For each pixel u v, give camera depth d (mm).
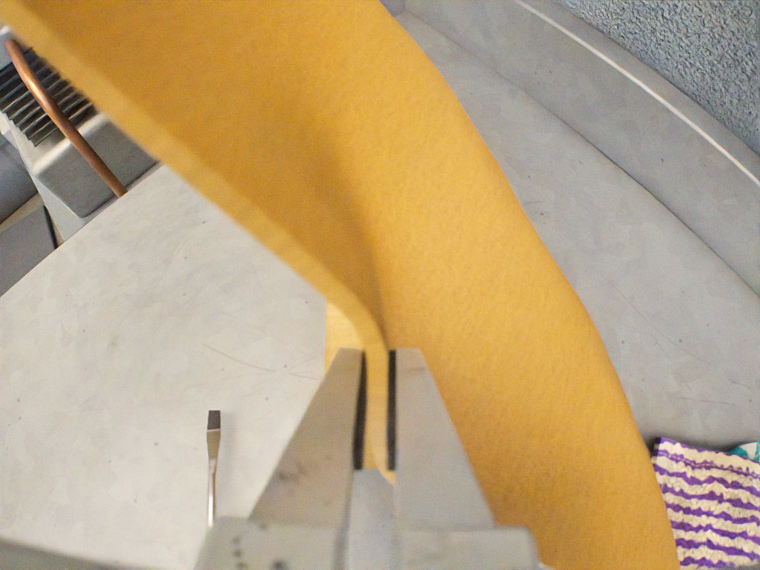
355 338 214
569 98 265
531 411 144
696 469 192
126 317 247
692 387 222
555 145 277
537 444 140
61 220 686
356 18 147
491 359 145
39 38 51
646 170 253
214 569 58
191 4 89
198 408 228
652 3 200
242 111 86
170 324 244
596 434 148
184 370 235
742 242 225
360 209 129
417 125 151
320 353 236
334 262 84
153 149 63
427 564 60
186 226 265
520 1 243
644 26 213
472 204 156
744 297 238
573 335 160
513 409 142
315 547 62
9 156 1219
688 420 216
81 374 236
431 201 148
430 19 312
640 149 247
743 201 210
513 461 136
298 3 128
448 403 136
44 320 248
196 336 242
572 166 271
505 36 270
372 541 204
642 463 152
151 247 262
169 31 77
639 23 214
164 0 80
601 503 138
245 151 78
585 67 240
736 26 173
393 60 153
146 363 237
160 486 215
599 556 130
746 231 219
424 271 141
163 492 214
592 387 155
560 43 242
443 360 139
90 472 217
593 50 228
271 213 74
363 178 133
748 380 221
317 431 87
